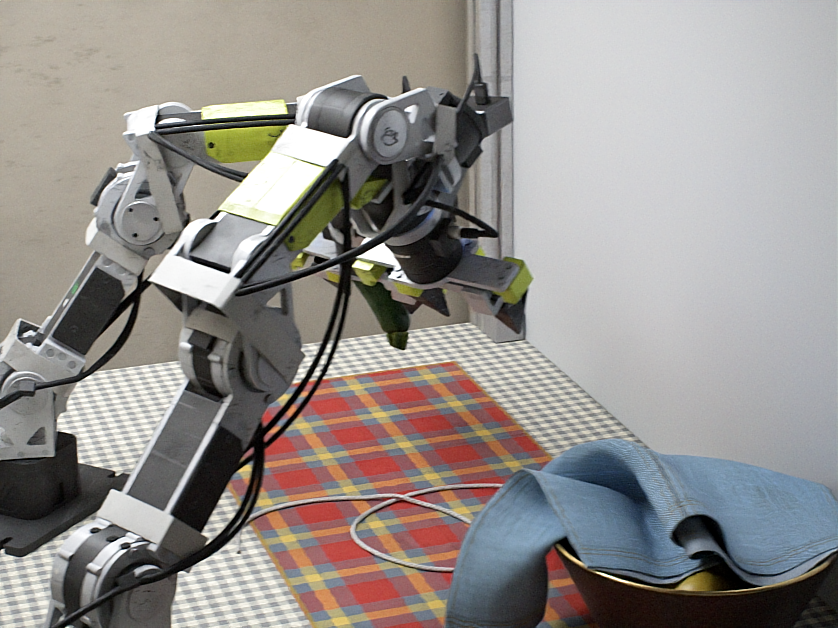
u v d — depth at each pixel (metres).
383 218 1.610
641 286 2.009
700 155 1.846
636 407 2.059
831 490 1.687
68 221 2.552
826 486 1.694
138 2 2.494
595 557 1.539
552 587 1.756
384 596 1.746
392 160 1.557
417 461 2.018
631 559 1.549
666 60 1.890
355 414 2.137
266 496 1.945
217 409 1.508
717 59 1.789
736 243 1.798
